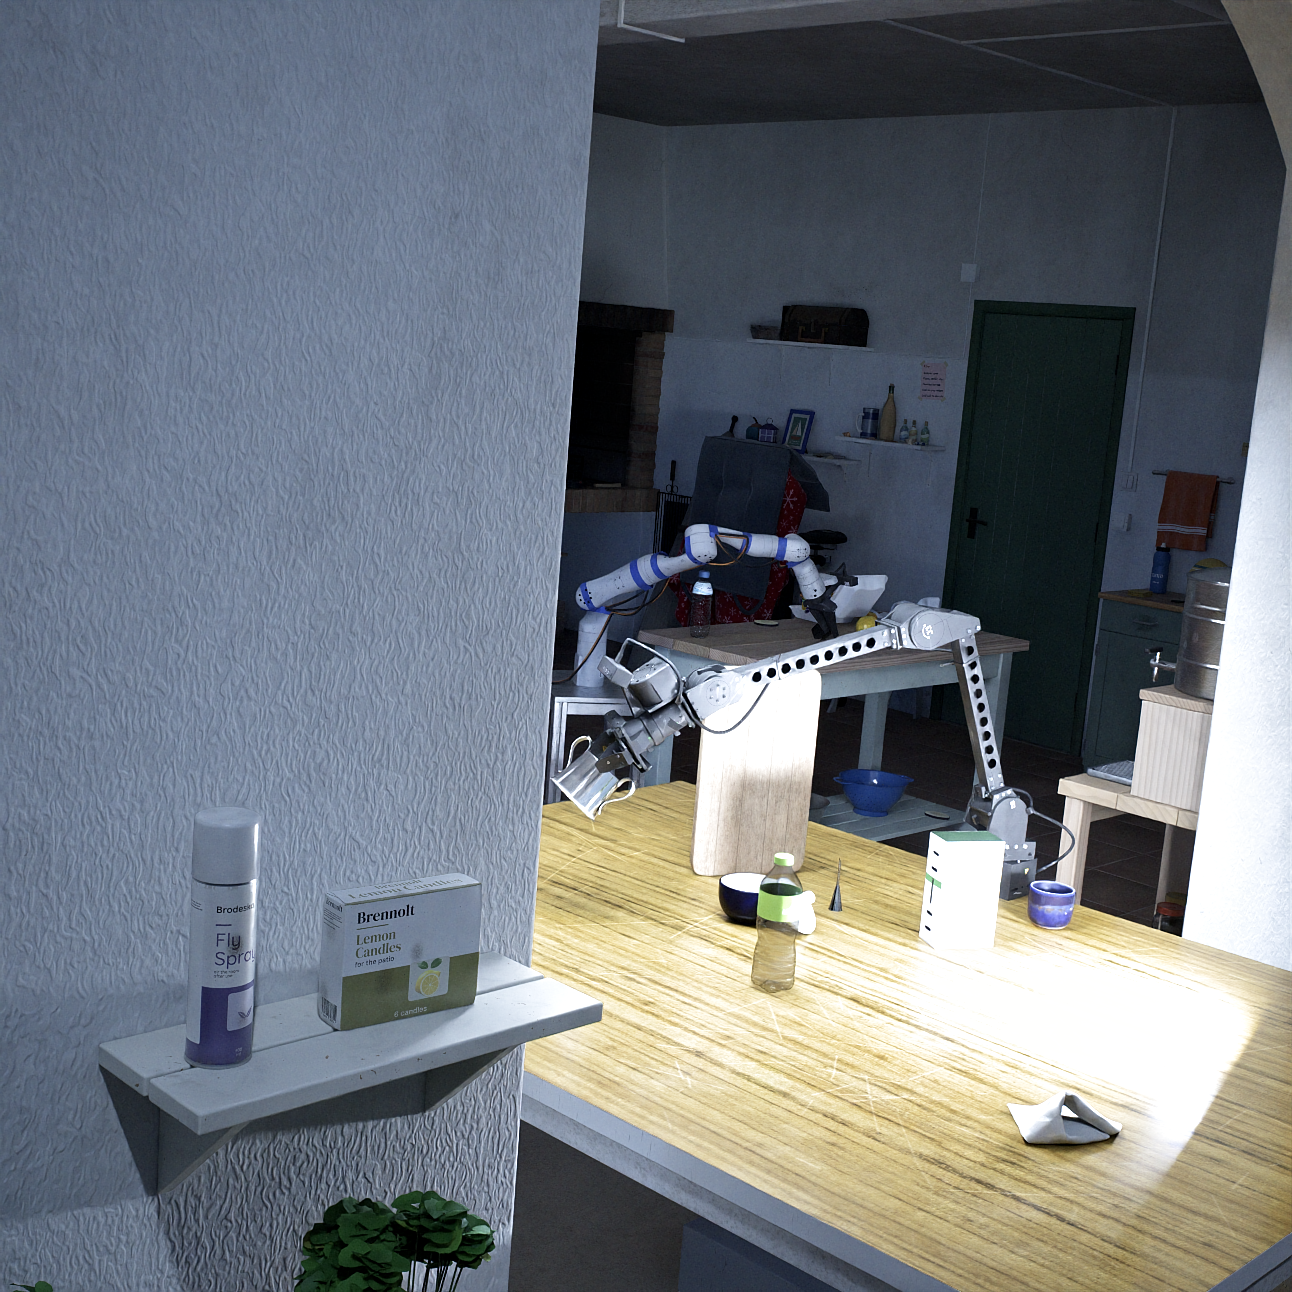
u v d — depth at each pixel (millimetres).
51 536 1413
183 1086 1451
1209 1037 2564
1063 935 2976
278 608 1574
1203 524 7661
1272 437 3242
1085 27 6153
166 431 1467
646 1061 2316
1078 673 8247
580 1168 3276
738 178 9579
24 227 1354
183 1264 1627
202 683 1533
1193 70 6823
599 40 5789
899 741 8281
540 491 1764
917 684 5626
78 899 1486
